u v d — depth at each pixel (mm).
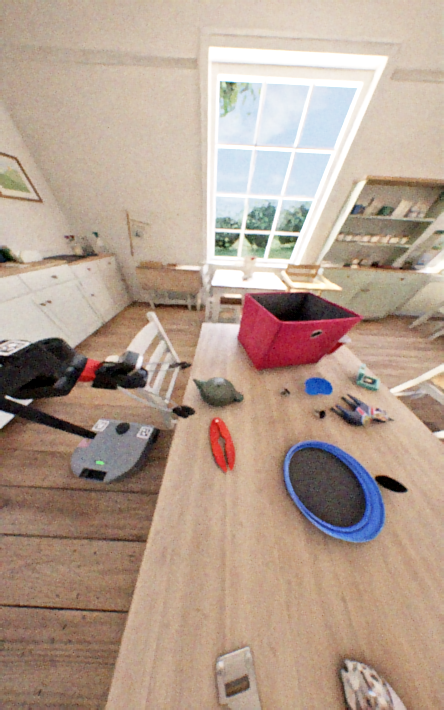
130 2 1020
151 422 1100
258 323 555
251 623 223
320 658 207
